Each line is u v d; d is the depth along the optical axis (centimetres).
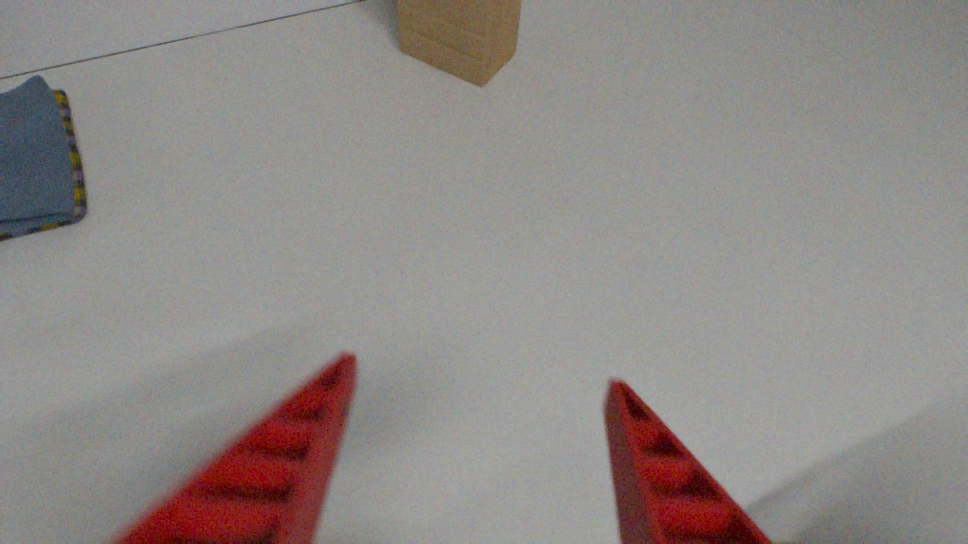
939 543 57.5
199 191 76.4
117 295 67.5
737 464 60.7
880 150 87.5
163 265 70.0
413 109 86.9
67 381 61.7
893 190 83.2
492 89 90.3
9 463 56.9
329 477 18.1
